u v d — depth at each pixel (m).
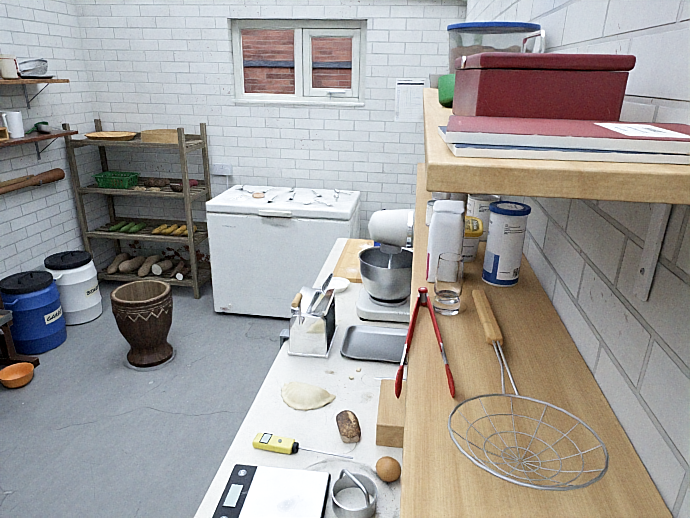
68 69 3.505
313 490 0.922
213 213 3.235
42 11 3.231
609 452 0.516
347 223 3.118
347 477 0.952
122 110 3.754
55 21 3.350
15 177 3.106
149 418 2.474
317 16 3.318
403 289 1.569
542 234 0.955
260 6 3.349
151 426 2.419
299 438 1.090
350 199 3.364
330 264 2.083
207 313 3.553
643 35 0.575
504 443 0.517
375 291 1.584
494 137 0.343
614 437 0.537
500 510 0.444
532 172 0.308
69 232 3.632
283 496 0.908
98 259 3.993
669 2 0.519
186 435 2.364
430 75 1.969
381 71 3.383
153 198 3.980
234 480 0.947
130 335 2.791
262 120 3.624
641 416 0.517
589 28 0.766
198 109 3.665
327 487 0.937
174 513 1.947
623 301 0.579
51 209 3.435
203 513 0.901
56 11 3.353
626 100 0.610
